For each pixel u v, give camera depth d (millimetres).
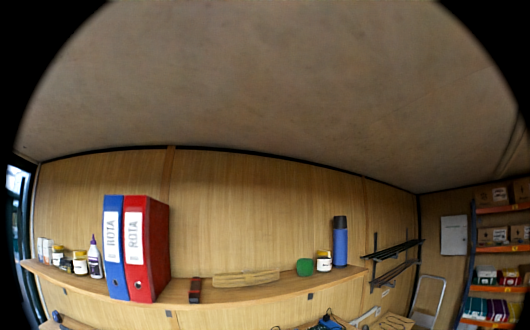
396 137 465
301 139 584
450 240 952
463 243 782
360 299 899
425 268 1299
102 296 219
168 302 315
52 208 228
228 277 463
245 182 666
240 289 469
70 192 306
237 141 592
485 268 421
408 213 1319
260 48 195
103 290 243
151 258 329
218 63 222
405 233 1250
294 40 174
